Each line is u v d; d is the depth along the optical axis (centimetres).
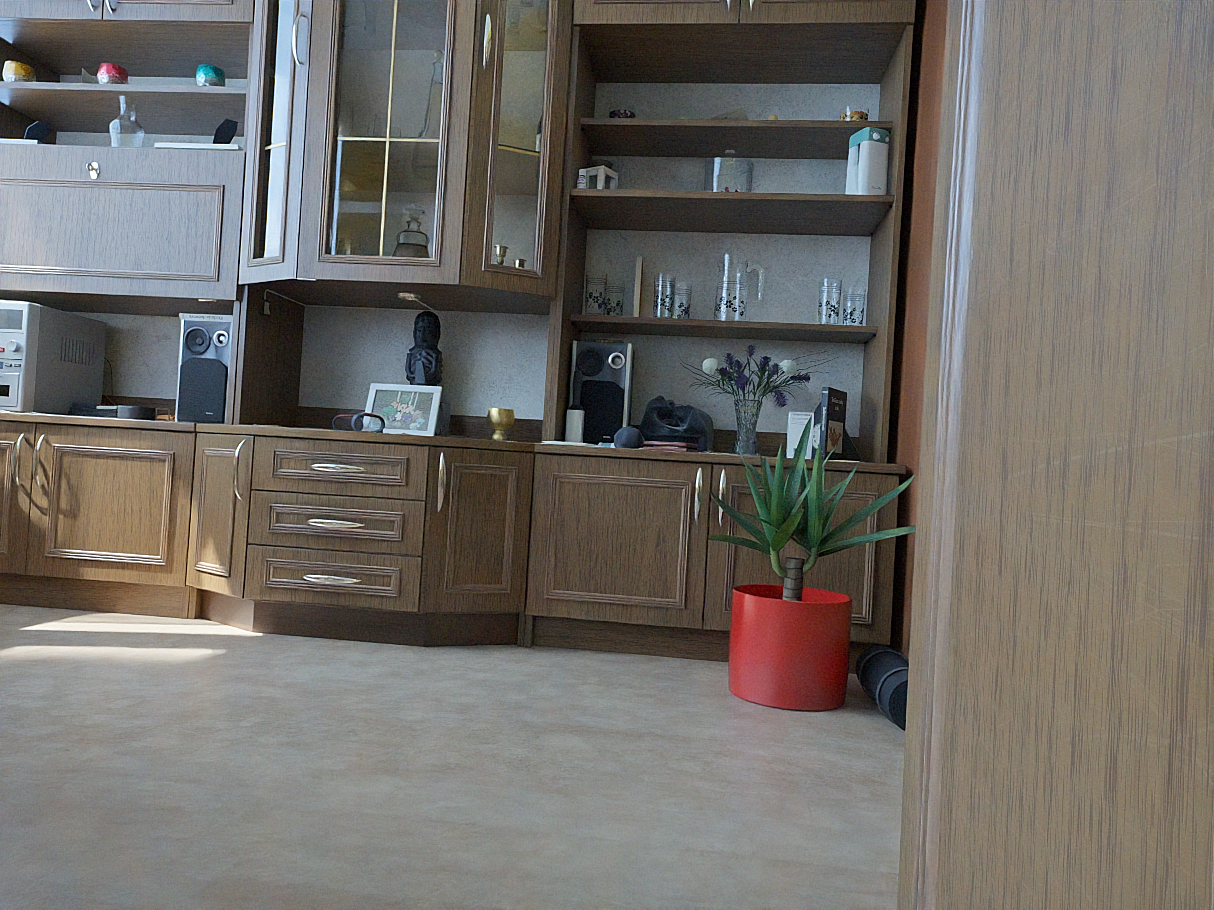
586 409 240.2
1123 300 24.2
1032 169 32.0
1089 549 25.3
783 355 256.2
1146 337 22.8
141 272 242.1
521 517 212.3
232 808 110.3
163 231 241.9
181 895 88.9
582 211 245.7
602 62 251.2
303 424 272.1
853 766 140.7
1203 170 20.6
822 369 254.8
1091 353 26.0
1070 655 26.2
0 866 93.1
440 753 134.6
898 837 113.8
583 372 241.4
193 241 240.8
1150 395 22.4
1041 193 31.0
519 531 212.2
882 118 247.4
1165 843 20.6
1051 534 28.2
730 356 258.1
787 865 103.5
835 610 173.3
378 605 204.4
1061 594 27.1
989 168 37.3
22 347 241.7
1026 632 29.8
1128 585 22.9
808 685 171.3
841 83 255.6
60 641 193.8
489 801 117.0
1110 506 24.2
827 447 225.7
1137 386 23.1
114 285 243.3
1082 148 27.7
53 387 252.5
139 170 243.1
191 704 152.7
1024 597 30.2
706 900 93.8
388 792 118.1
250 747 132.7
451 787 121.2
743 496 207.2
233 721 144.6
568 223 231.8
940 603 39.6
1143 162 23.6
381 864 97.6
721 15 225.0
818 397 254.8
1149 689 21.6
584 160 251.5
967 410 38.2
